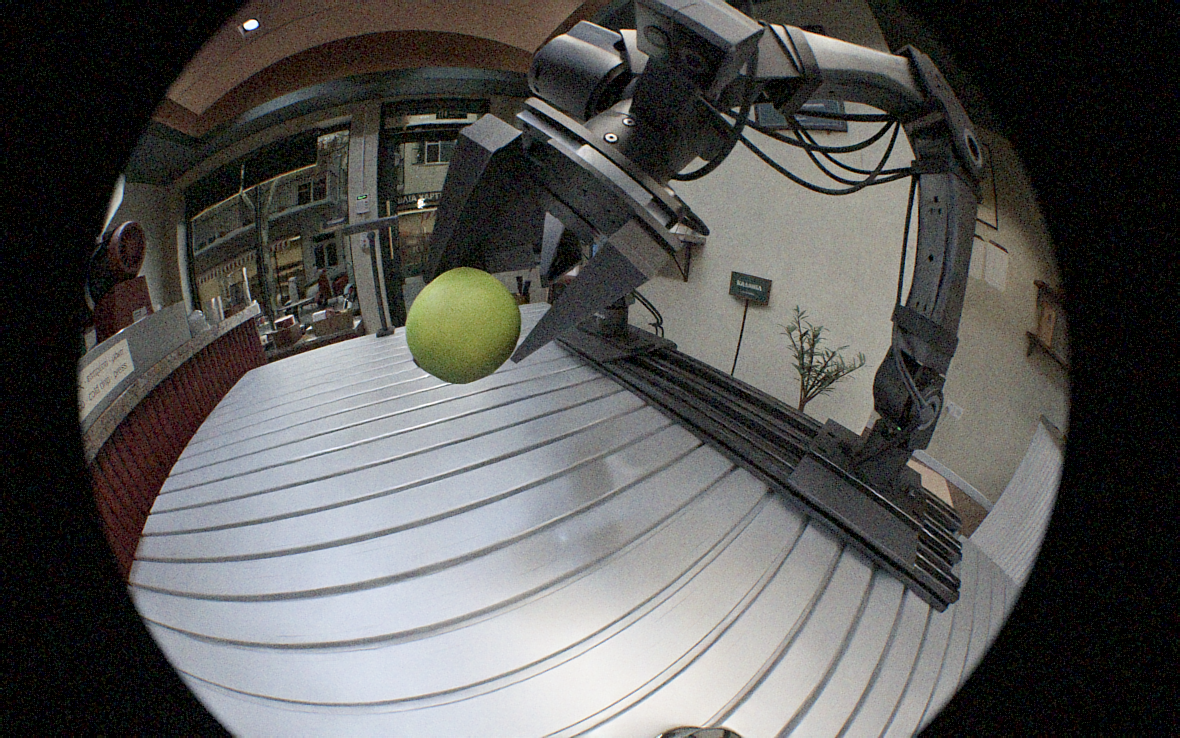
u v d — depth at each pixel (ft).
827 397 3.092
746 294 3.858
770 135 0.389
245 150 2.376
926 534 0.359
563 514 0.840
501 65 4.938
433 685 0.326
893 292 1.923
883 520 0.487
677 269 5.120
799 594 0.481
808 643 0.338
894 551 0.373
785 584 0.525
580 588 0.613
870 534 0.468
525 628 0.505
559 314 0.457
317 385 1.537
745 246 3.749
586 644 0.495
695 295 4.922
